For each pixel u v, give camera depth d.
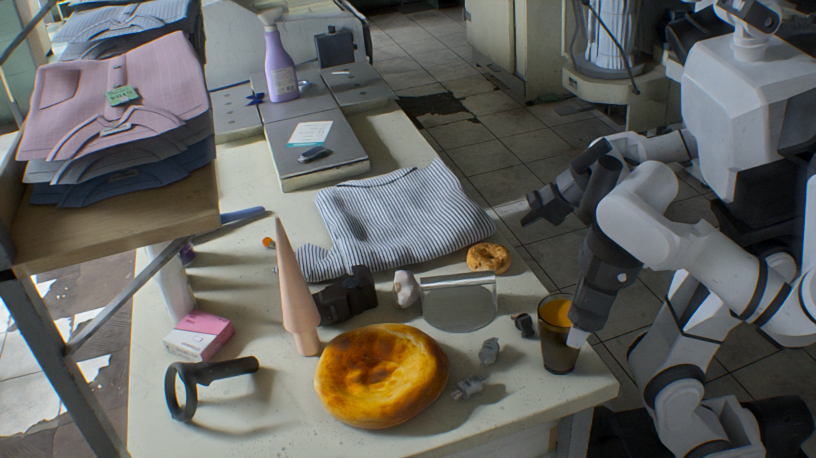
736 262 0.718
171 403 1.008
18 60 4.554
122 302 0.664
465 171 3.387
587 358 1.036
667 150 1.373
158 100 0.734
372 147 1.740
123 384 2.298
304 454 0.928
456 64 4.741
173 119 0.692
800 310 0.679
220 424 0.986
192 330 1.133
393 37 5.434
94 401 0.735
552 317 0.973
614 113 3.589
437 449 0.923
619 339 2.272
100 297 2.756
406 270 1.279
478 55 4.518
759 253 1.133
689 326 1.231
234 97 2.024
